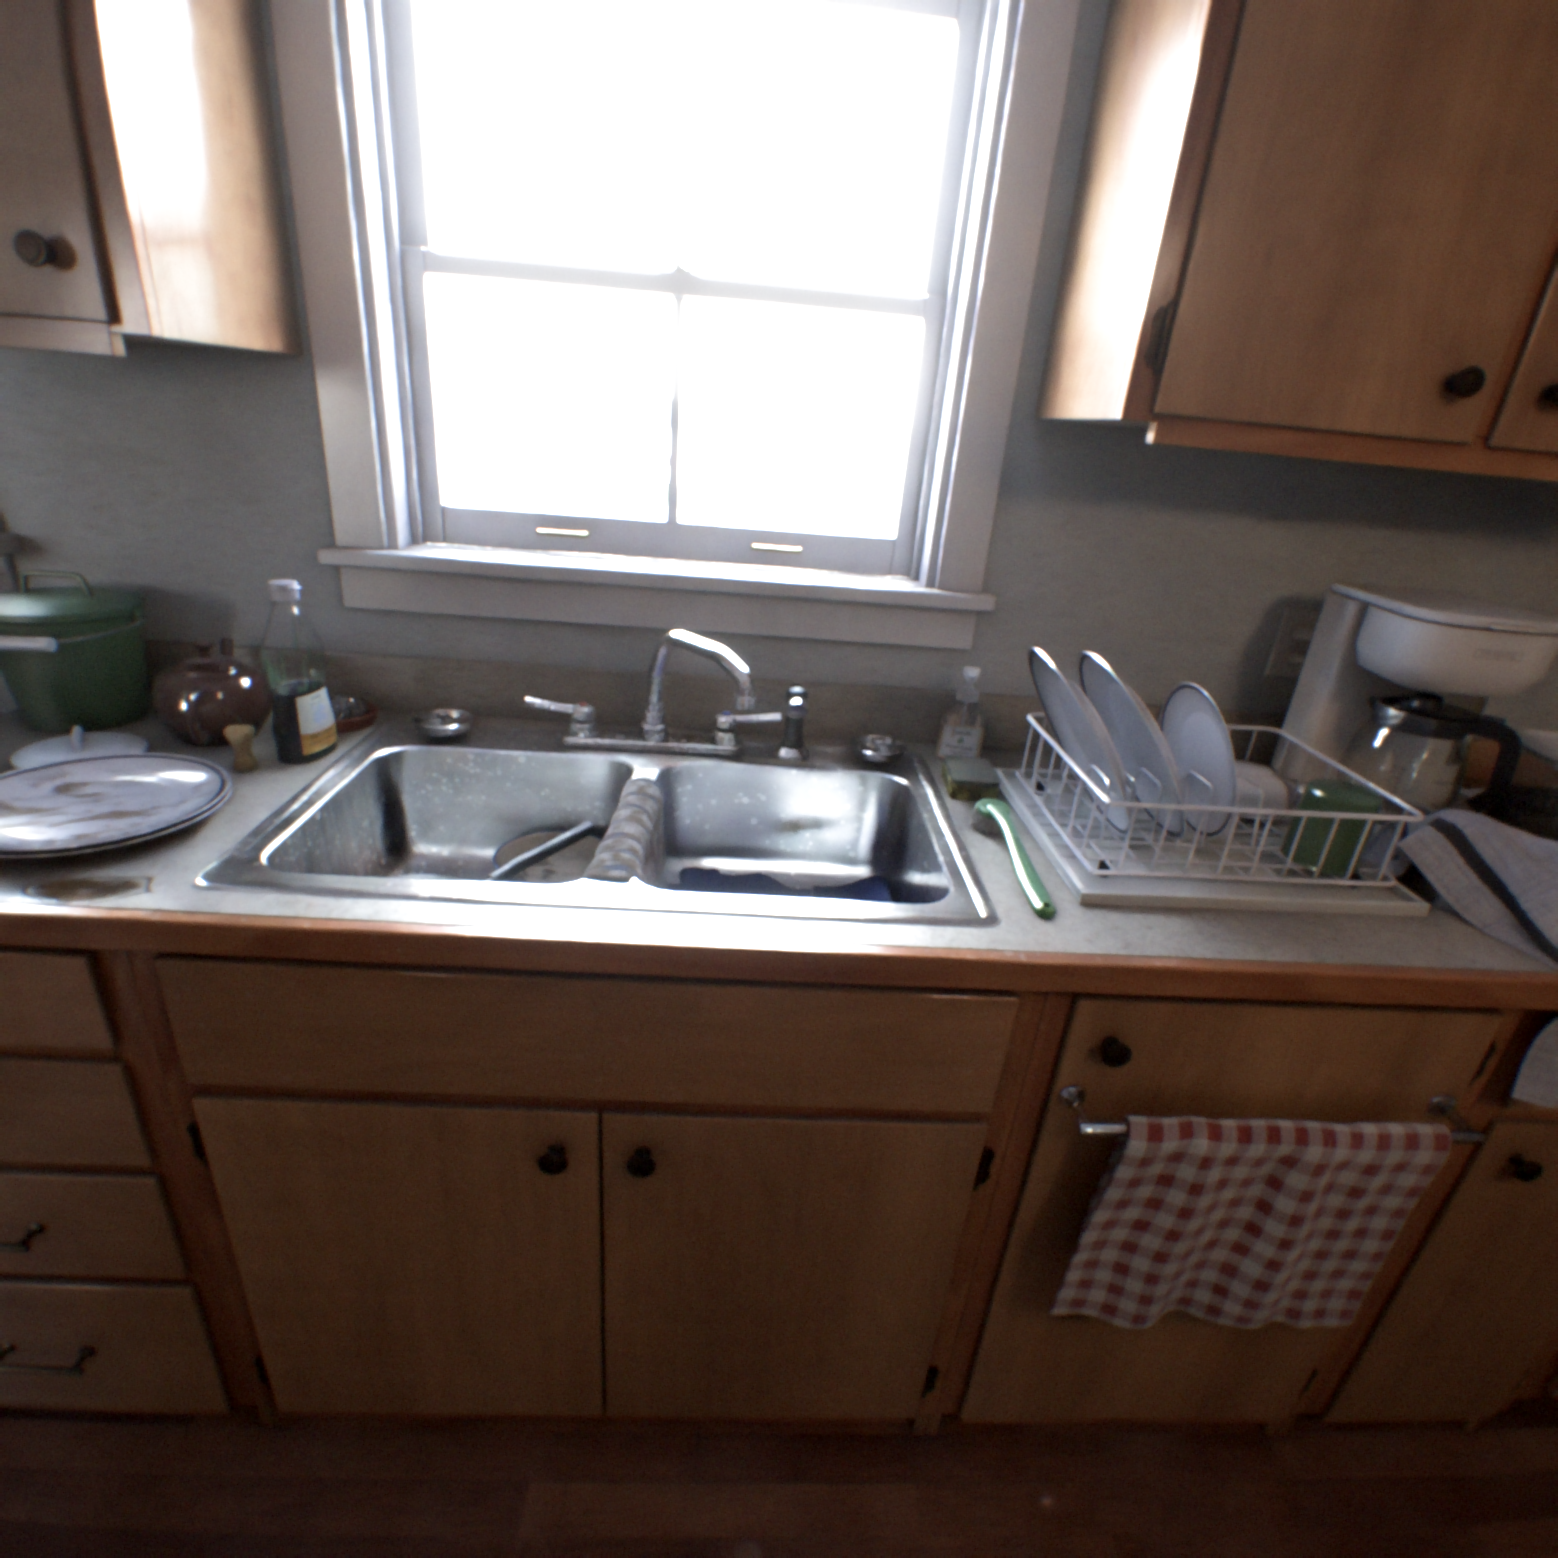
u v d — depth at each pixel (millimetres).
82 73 772
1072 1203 1019
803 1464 1211
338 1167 952
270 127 1040
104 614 1130
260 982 846
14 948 830
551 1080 910
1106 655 1374
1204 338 889
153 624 1298
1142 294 891
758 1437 1239
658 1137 949
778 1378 1139
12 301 835
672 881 1265
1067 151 1092
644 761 1234
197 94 903
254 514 1238
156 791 997
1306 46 789
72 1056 890
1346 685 1203
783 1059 909
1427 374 910
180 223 893
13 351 1141
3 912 781
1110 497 1273
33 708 1148
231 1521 1093
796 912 886
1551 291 881
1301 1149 905
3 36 747
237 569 1269
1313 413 923
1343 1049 934
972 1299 1103
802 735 1391
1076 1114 916
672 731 1365
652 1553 1100
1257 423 926
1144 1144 891
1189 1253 962
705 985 868
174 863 883
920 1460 1227
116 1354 1073
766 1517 1147
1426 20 782
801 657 1357
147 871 864
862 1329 1102
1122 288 943
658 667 1223
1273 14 778
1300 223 848
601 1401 1147
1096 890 955
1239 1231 970
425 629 1317
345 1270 1022
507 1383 1123
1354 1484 1236
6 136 780
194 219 915
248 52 984
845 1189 994
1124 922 926
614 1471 1184
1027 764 1354
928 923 890
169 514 1234
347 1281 1030
